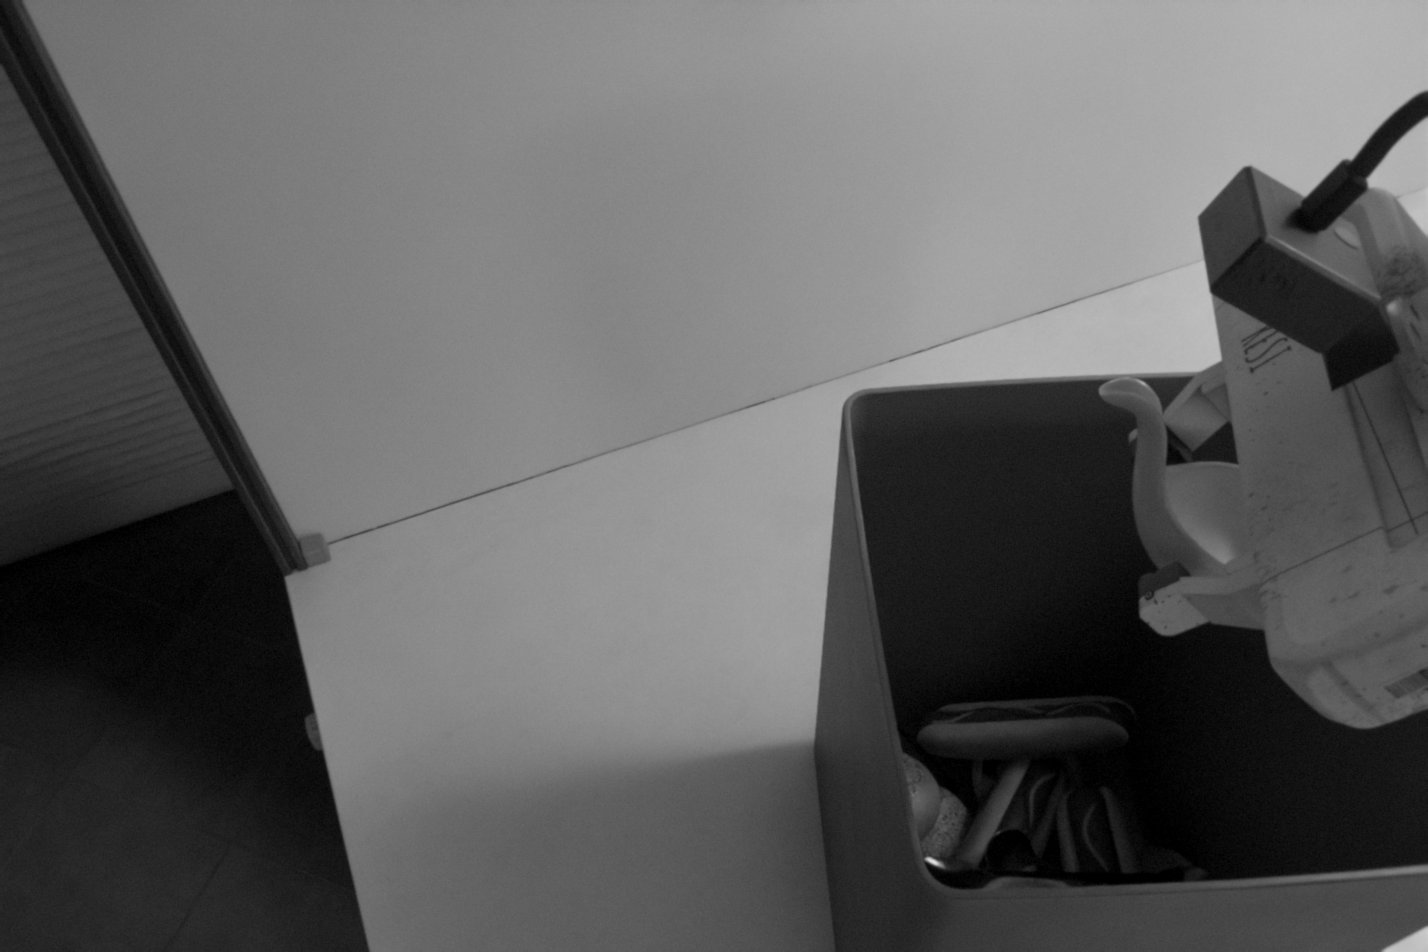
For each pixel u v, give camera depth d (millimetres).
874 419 559
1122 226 1053
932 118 856
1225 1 887
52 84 568
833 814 684
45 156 1437
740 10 720
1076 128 928
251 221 693
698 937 741
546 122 725
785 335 976
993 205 959
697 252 863
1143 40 883
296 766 1731
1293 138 1058
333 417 839
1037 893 395
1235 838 653
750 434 1010
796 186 853
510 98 702
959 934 432
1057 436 579
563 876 767
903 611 699
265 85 633
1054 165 952
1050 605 703
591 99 726
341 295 761
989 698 793
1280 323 322
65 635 1877
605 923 747
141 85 606
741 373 991
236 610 1906
